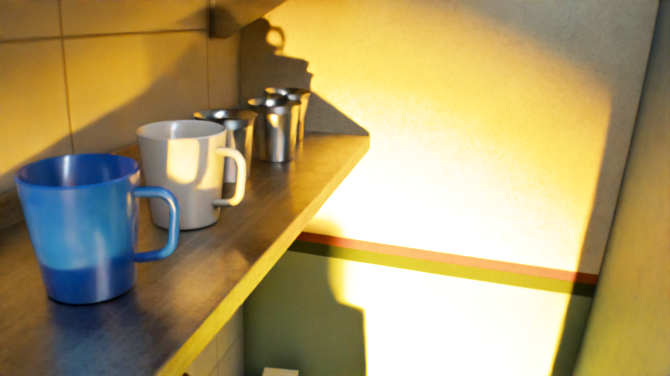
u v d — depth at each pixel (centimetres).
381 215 91.4
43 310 32.8
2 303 33.1
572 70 76.3
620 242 75.7
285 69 87.4
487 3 76.3
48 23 46.5
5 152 43.8
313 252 97.0
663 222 60.6
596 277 85.2
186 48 71.1
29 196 30.5
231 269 39.8
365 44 82.8
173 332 31.6
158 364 28.6
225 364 99.7
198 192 45.0
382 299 96.6
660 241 60.8
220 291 36.6
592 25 73.6
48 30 46.6
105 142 57.2
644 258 65.2
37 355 28.4
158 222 46.2
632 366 63.6
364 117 86.6
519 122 80.6
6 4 41.5
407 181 88.3
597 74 75.5
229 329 99.6
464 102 81.8
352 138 83.5
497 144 82.6
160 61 65.5
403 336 98.0
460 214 87.8
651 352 58.4
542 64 77.1
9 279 36.1
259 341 106.9
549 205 83.5
